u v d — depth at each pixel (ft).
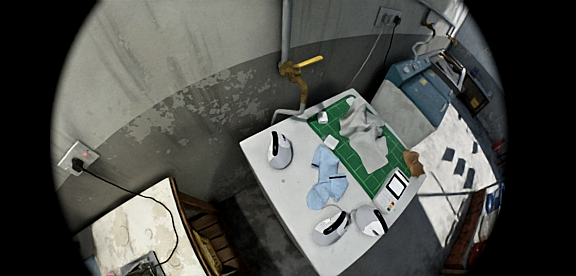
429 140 5.155
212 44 0.997
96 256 0.959
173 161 1.745
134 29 0.552
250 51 1.235
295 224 1.416
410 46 2.806
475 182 3.995
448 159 4.694
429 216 3.656
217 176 2.751
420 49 3.368
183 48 0.886
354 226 1.386
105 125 0.822
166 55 0.842
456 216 3.436
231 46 1.101
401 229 3.590
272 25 1.120
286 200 1.531
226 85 1.393
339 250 1.277
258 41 1.191
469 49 4.840
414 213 3.785
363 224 1.304
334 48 1.727
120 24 0.458
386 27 1.798
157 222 1.470
